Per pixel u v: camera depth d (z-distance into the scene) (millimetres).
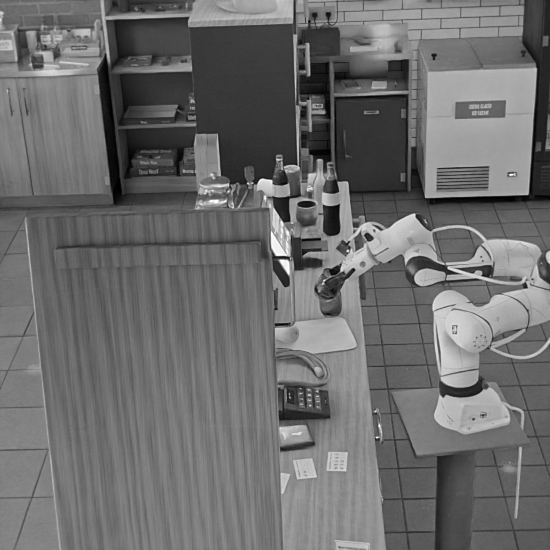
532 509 4279
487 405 3307
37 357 5470
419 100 7065
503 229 6581
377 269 6175
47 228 2161
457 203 6950
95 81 6724
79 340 2226
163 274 2181
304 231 4470
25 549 4196
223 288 2186
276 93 4778
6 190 7058
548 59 6489
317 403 3297
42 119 6840
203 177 4739
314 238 4237
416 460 4589
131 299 2198
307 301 3936
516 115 6638
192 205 7099
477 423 3325
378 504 2912
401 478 4487
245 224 2148
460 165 6788
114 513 2336
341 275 3379
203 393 2252
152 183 7288
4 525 4326
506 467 4523
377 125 6953
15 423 4958
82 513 2338
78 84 6735
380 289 5961
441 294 3291
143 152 7372
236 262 2151
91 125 6851
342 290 4000
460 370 3244
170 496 2321
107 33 6838
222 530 2341
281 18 4632
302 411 3257
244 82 4759
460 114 6642
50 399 2265
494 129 6680
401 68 7199
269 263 2169
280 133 4859
